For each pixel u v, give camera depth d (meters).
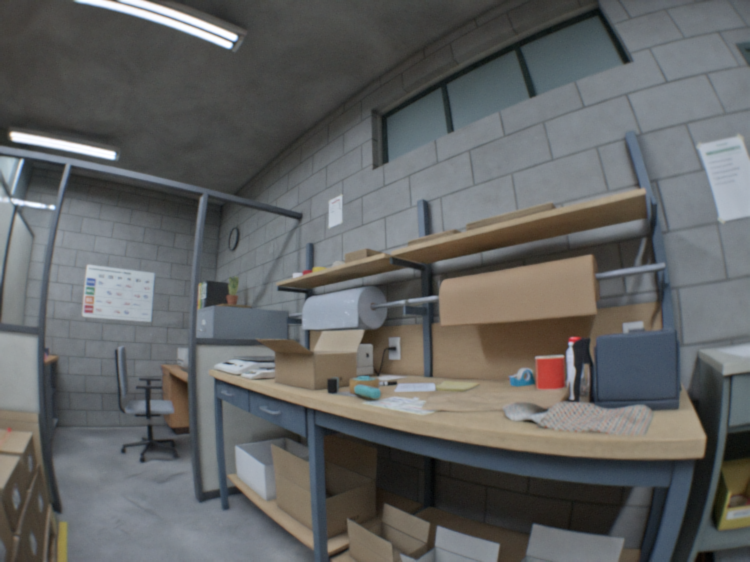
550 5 1.229
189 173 3.369
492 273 1.193
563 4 1.175
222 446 1.769
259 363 1.681
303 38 1.766
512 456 0.589
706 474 0.478
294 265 2.662
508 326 1.311
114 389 3.057
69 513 1.135
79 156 2.628
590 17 1.172
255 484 1.556
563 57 1.310
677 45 0.789
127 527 1.234
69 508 1.184
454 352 1.487
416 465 1.586
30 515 0.635
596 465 0.467
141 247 3.510
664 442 0.366
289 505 1.335
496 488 1.257
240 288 3.469
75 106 1.916
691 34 0.722
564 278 0.966
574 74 1.273
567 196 1.199
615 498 0.890
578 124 1.165
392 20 1.648
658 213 0.927
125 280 3.331
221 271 4.015
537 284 1.032
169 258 3.750
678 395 0.490
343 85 2.234
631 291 0.990
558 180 1.230
